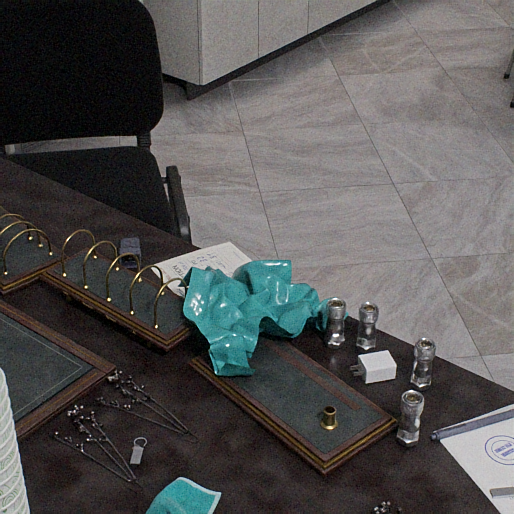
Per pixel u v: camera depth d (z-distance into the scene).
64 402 1.250
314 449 1.178
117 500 1.132
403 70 4.063
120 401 1.272
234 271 1.494
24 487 1.058
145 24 2.362
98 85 2.426
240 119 3.670
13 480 1.014
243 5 3.741
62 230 1.617
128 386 1.296
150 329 1.338
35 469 1.171
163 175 3.308
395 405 1.268
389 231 3.021
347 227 3.039
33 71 2.387
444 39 4.355
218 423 1.239
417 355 1.259
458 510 1.122
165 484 1.152
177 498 1.124
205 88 3.850
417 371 1.274
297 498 1.136
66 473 1.166
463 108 3.760
